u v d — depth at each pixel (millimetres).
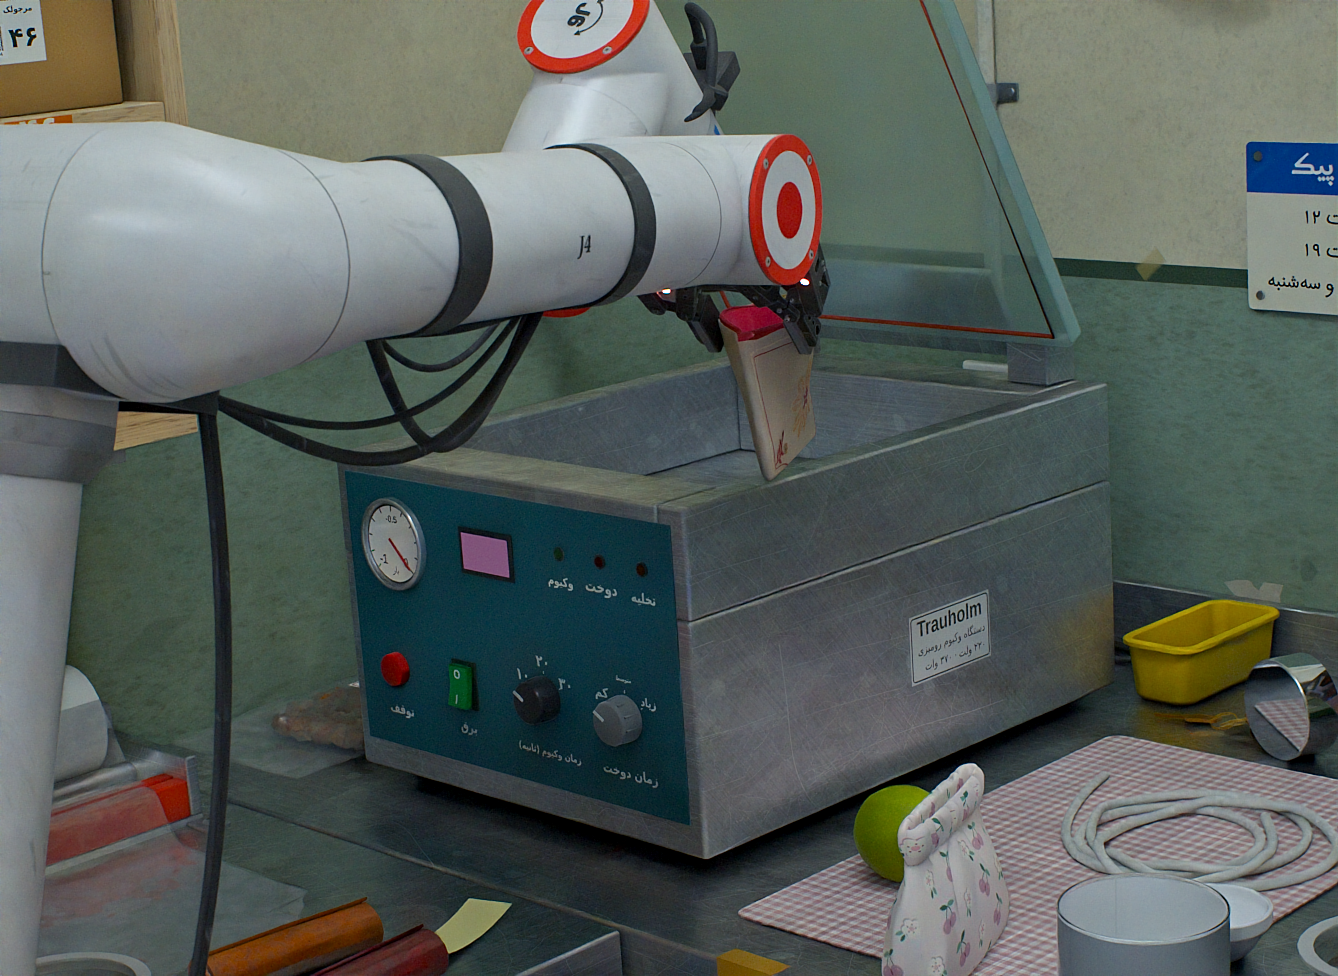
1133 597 2185
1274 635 2093
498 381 1274
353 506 1920
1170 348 2124
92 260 1041
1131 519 2187
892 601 1835
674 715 1719
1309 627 2069
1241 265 2061
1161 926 1505
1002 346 2034
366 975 1549
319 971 1545
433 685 1896
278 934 1609
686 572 1686
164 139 1064
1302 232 2012
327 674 2206
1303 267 2017
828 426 2120
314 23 2121
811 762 1792
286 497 2154
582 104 1446
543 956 1623
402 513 1870
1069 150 2155
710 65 1544
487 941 1652
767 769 1761
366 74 2164
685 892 1711
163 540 2073
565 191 1217
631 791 1765
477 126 2255
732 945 1620
